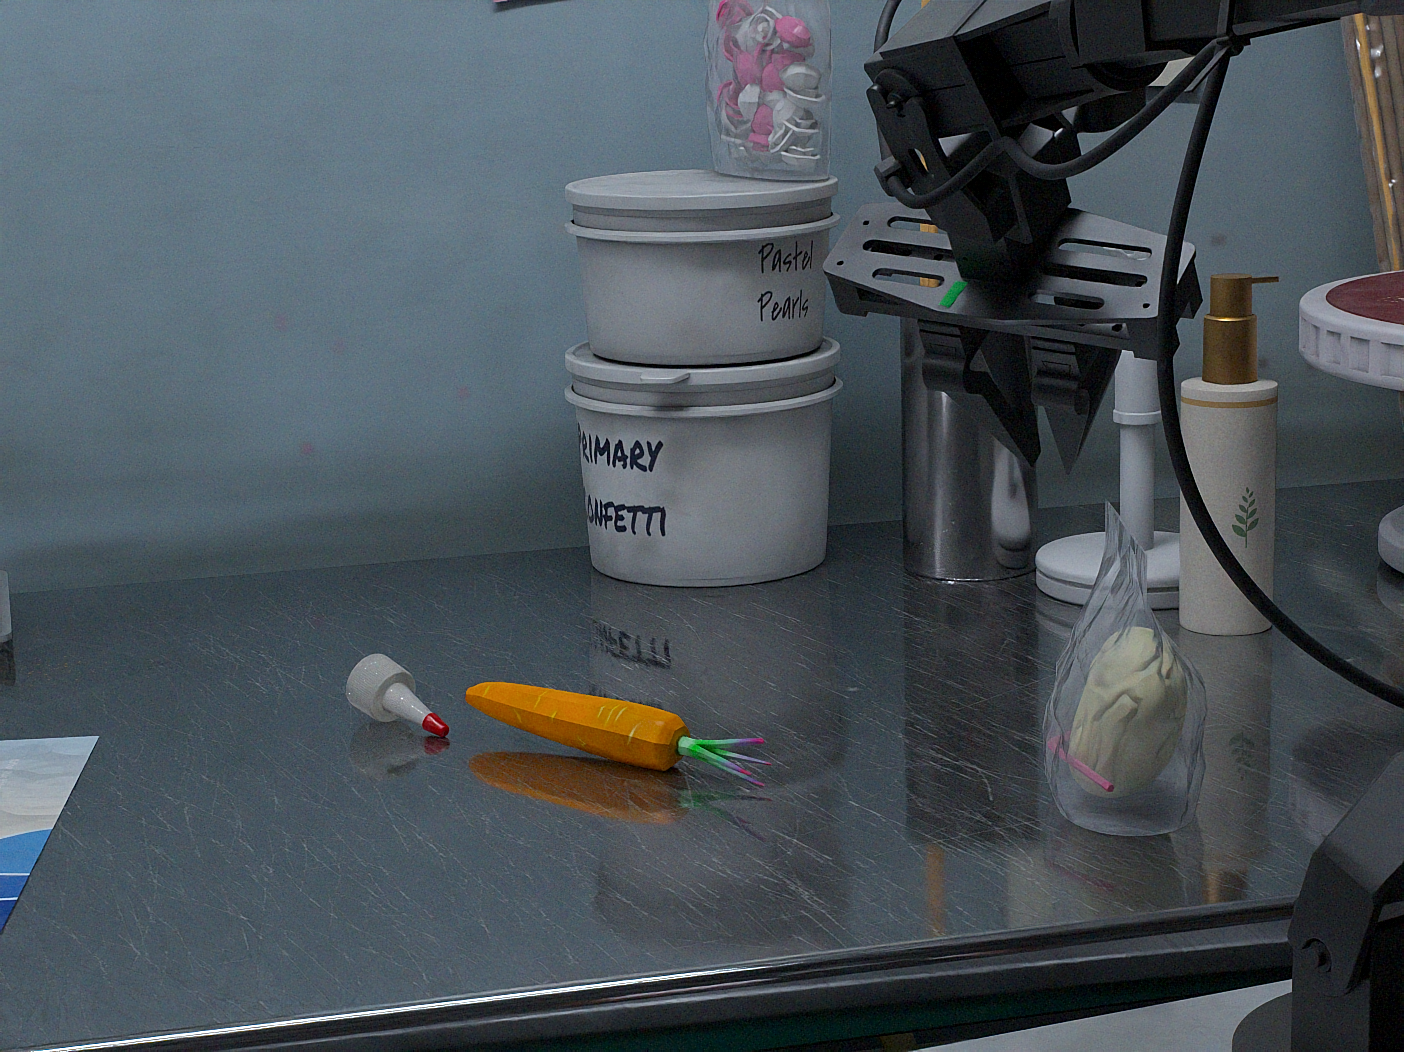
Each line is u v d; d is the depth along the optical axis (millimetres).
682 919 1117
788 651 1523
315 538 1851
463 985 1054
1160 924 1105
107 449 1803
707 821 1238
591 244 1663
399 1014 1034
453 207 1824
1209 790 1261
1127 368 1605
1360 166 1980
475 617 1618
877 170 989
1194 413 1509
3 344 1772
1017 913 1113
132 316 1788
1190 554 1530
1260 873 1150
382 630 1594
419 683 1480
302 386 1826
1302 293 1991
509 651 1540
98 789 1311
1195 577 1530
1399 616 1559
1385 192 1812
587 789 1289
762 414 1650
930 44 930
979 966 1087
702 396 1638
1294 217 1976
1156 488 1996
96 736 1395
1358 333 1560
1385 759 1299
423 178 1815
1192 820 1220
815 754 1333
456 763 1335
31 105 1743
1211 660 1479
